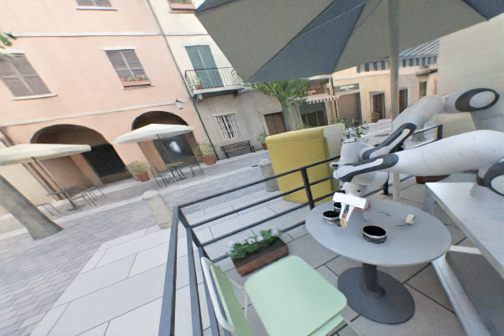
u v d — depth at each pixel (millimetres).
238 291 1319
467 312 827
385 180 640
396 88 1206
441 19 1429
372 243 744
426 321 919
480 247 616
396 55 1130
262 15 920
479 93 610
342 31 1496
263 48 1274
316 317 710
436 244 674
